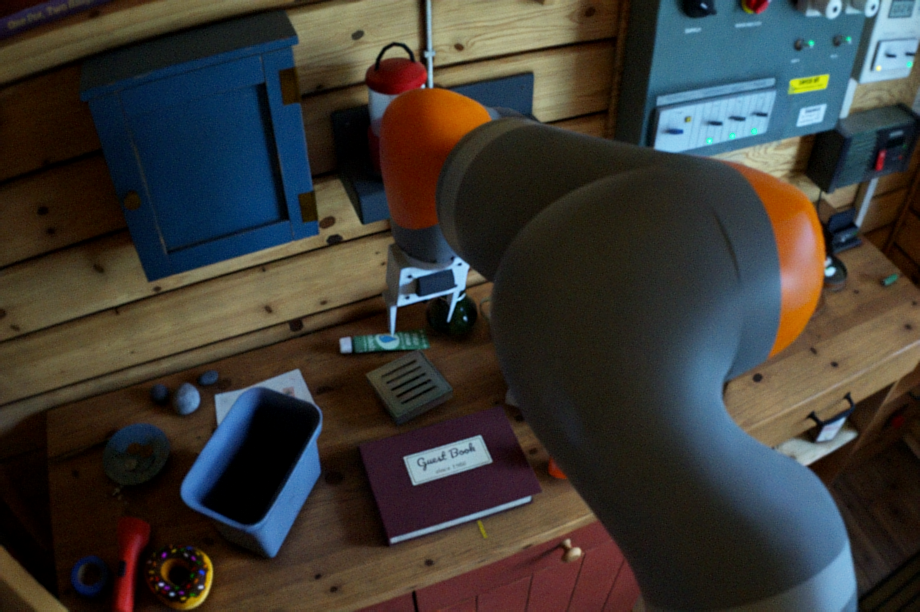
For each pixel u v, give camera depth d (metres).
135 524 0.952
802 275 0.393
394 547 0.997
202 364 1.251
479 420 1.125
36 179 0.899
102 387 1.187
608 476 0.374
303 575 0.960
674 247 0.367
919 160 1.785
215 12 0.867
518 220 0.529
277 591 0.940
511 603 1.220
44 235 0.958
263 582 0.949
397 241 0.842
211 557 0.972
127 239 1.027
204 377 1.189
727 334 0.375
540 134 0.550
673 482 0.361
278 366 1.231
